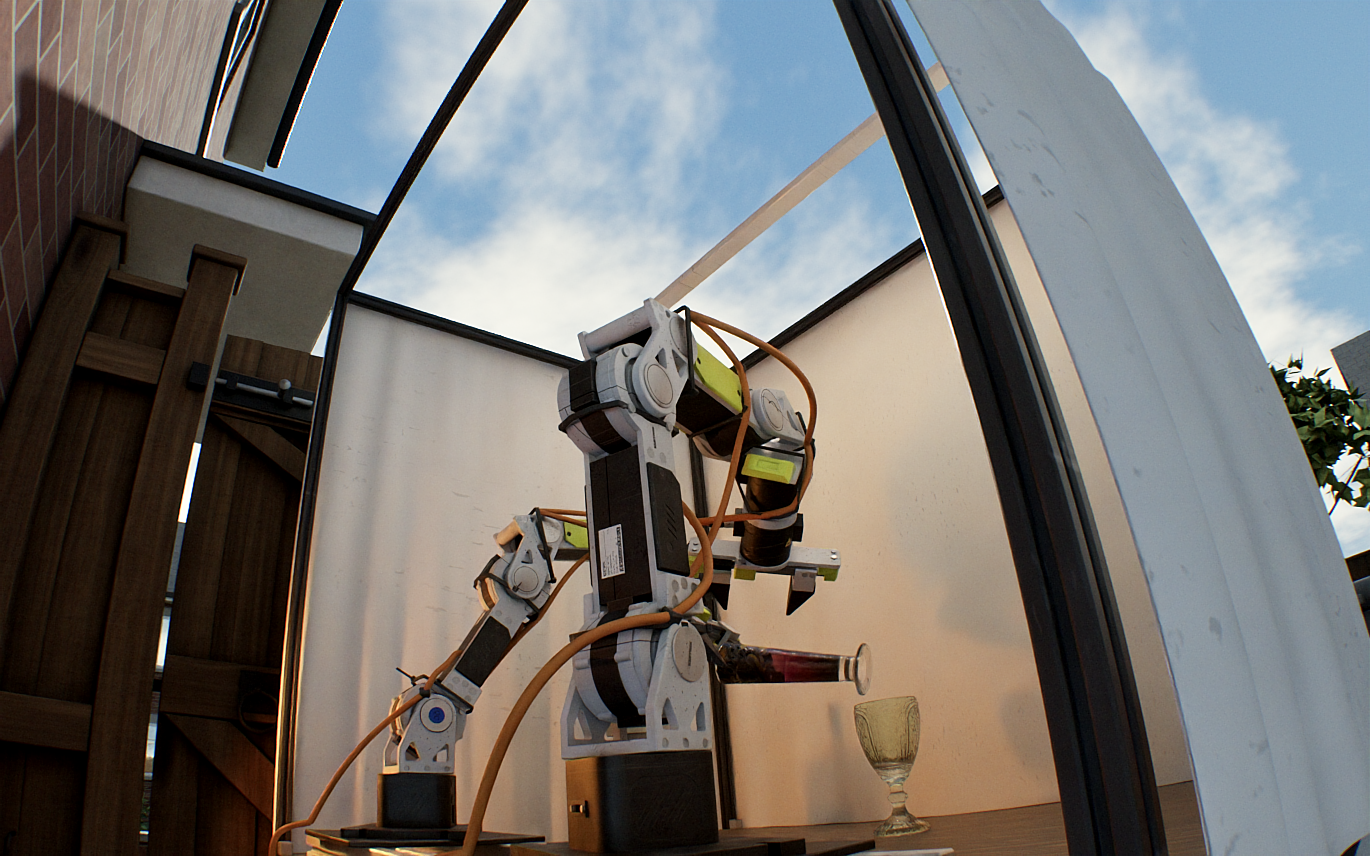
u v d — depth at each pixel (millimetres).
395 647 1143
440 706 764
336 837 633
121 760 936
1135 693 169
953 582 1122
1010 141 237
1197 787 138
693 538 816
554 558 986
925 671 1117
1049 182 232
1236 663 157
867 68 284
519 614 875
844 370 1423
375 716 1066
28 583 984
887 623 1214
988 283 218
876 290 1396
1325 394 4821
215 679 1092
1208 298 472
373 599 1139
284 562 1282
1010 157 231
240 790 1044
